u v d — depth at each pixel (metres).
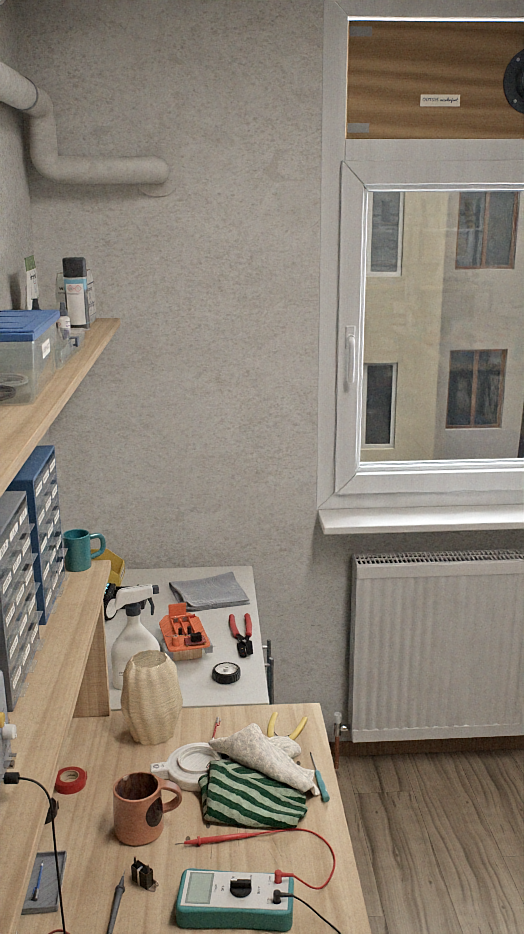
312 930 1.276
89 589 1.593
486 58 2.323
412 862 2.459
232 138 2.325
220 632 2.158
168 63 2.259
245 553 2.693
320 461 2.617
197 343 2.485
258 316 2.473
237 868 1.395
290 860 1.411
